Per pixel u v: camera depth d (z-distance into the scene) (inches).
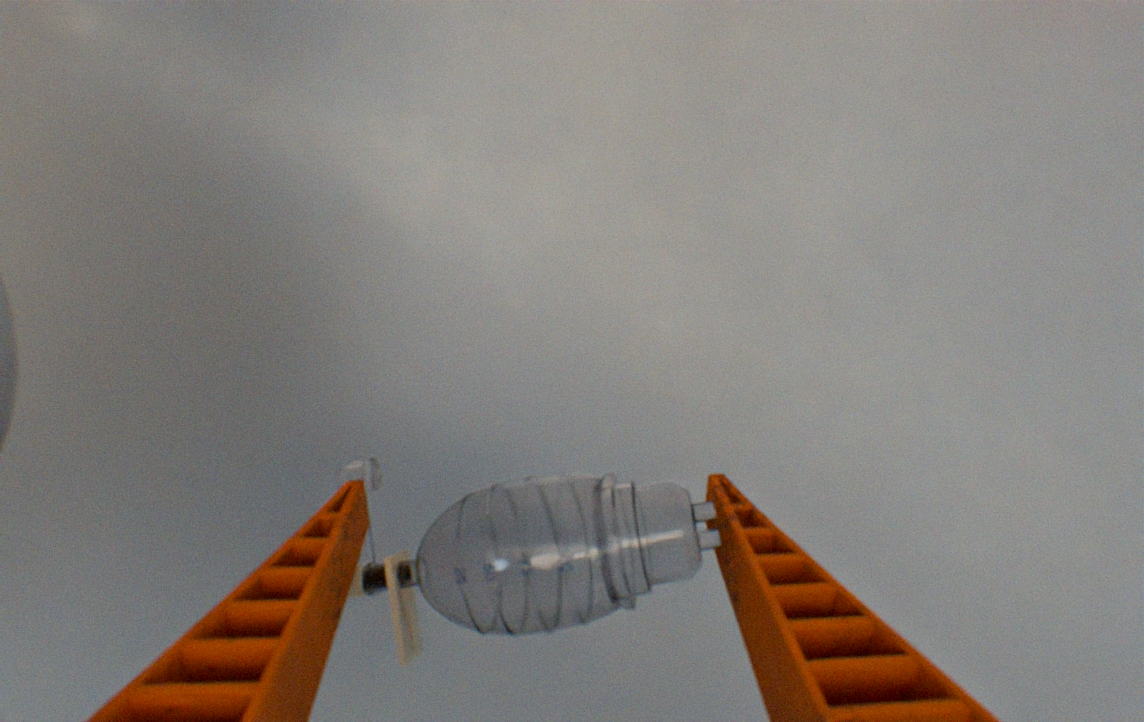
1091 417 15.98
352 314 13.90
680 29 13.86
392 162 13.60
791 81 14.23
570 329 14.41
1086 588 16.57
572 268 14.25
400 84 13.43
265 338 13.77
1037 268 15.35
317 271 13.72
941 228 14.99
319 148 13.42
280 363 13.87
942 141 14.74
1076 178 15.18
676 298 14.56
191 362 13.68
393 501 14.47
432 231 13.86
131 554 14.04
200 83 13.04
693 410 14.91
